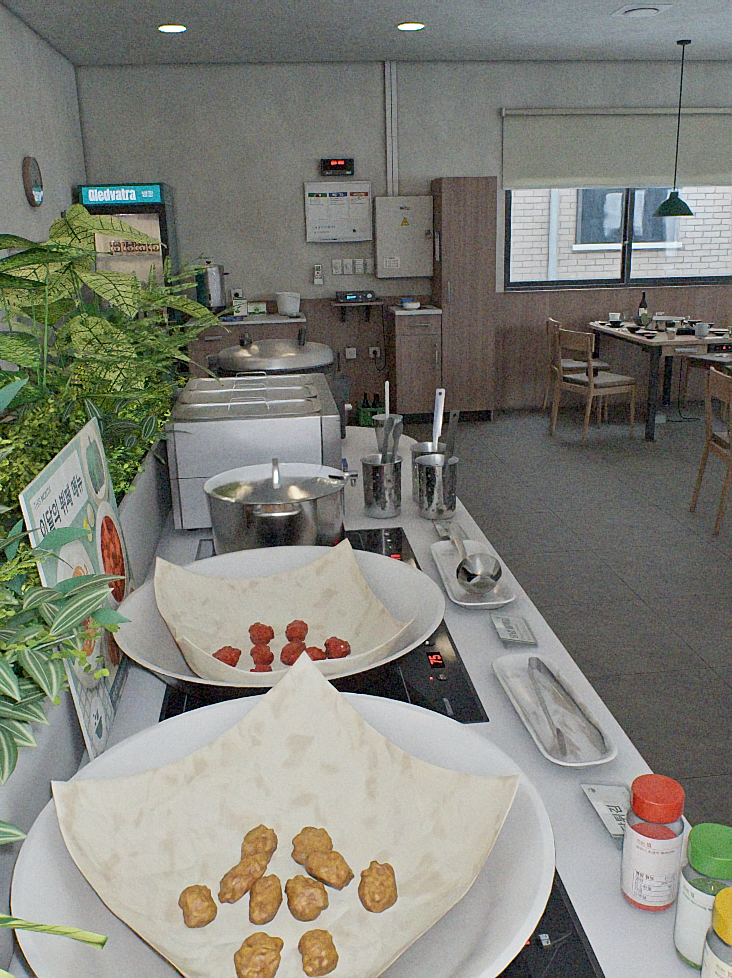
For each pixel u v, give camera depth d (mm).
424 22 5335
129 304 1705
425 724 941
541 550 4197
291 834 894
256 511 1497
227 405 1960
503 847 789
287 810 915
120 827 825
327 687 966
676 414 7087
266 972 711
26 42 5036
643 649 3191
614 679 2986
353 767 934
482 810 806
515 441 6339
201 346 6439
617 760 1036
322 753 949
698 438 6280
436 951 719
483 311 6727
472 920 738
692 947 729
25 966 761
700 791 2380
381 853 860
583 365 6836
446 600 1499
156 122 6484
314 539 1555
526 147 6807
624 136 6864
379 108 6624
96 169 6534
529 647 1323
